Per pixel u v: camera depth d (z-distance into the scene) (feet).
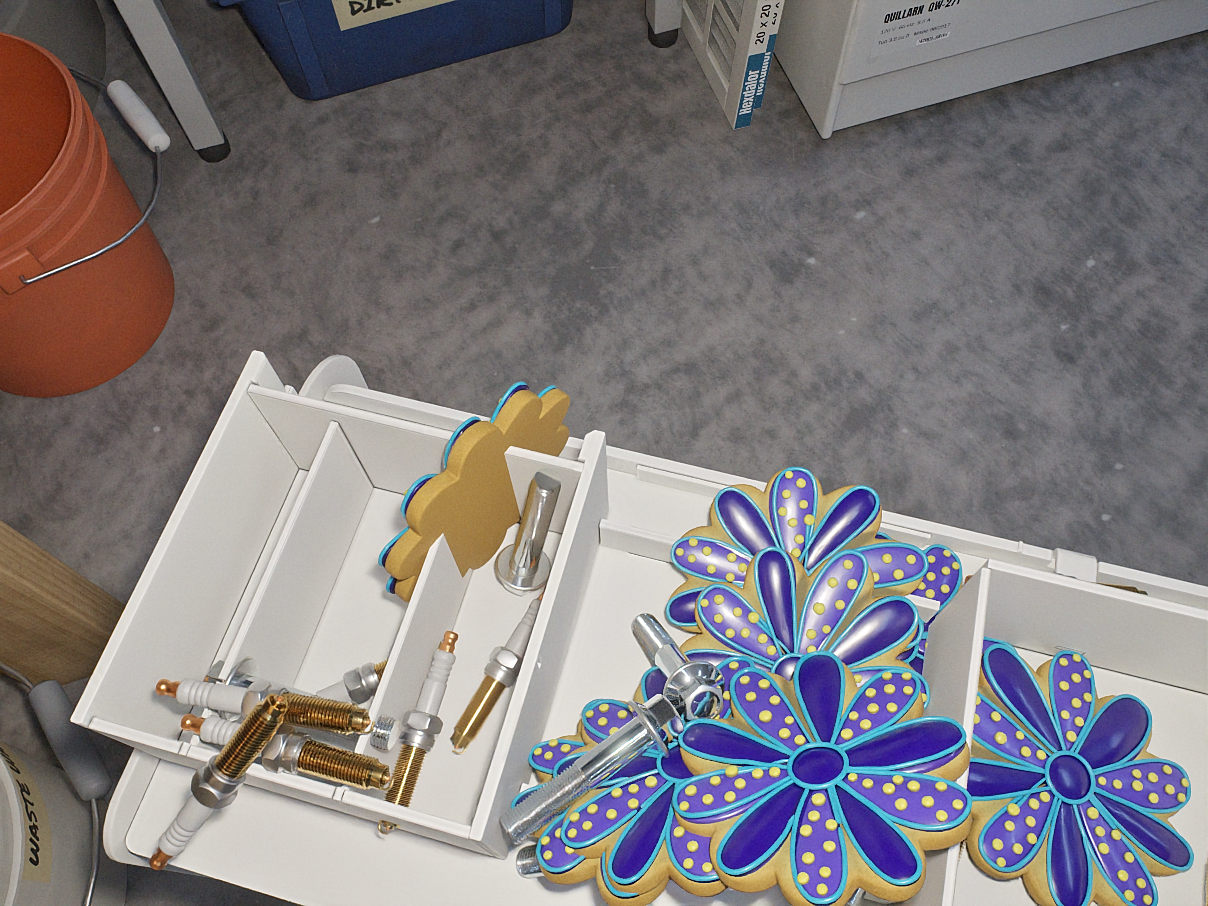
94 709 1.171
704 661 1.249
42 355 2.941
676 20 3.679
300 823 1.342
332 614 1.456
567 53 3.772
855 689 1.208
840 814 1.055
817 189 3.470
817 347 3.192
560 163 3.540
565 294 3.297
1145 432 3.042
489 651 1.428
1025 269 3.310
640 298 3.285
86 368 3.074
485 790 1.111
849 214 3.421
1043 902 1.222
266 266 3.366
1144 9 3.416
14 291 2.631
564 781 1.179
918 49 3.168
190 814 1.112
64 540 2.947
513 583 1.413
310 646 1.436
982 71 3.425
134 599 1.215
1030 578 1.211
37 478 3.036
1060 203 3.426
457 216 3.445
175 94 3.278
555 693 1.410
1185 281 3.279
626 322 3.245
